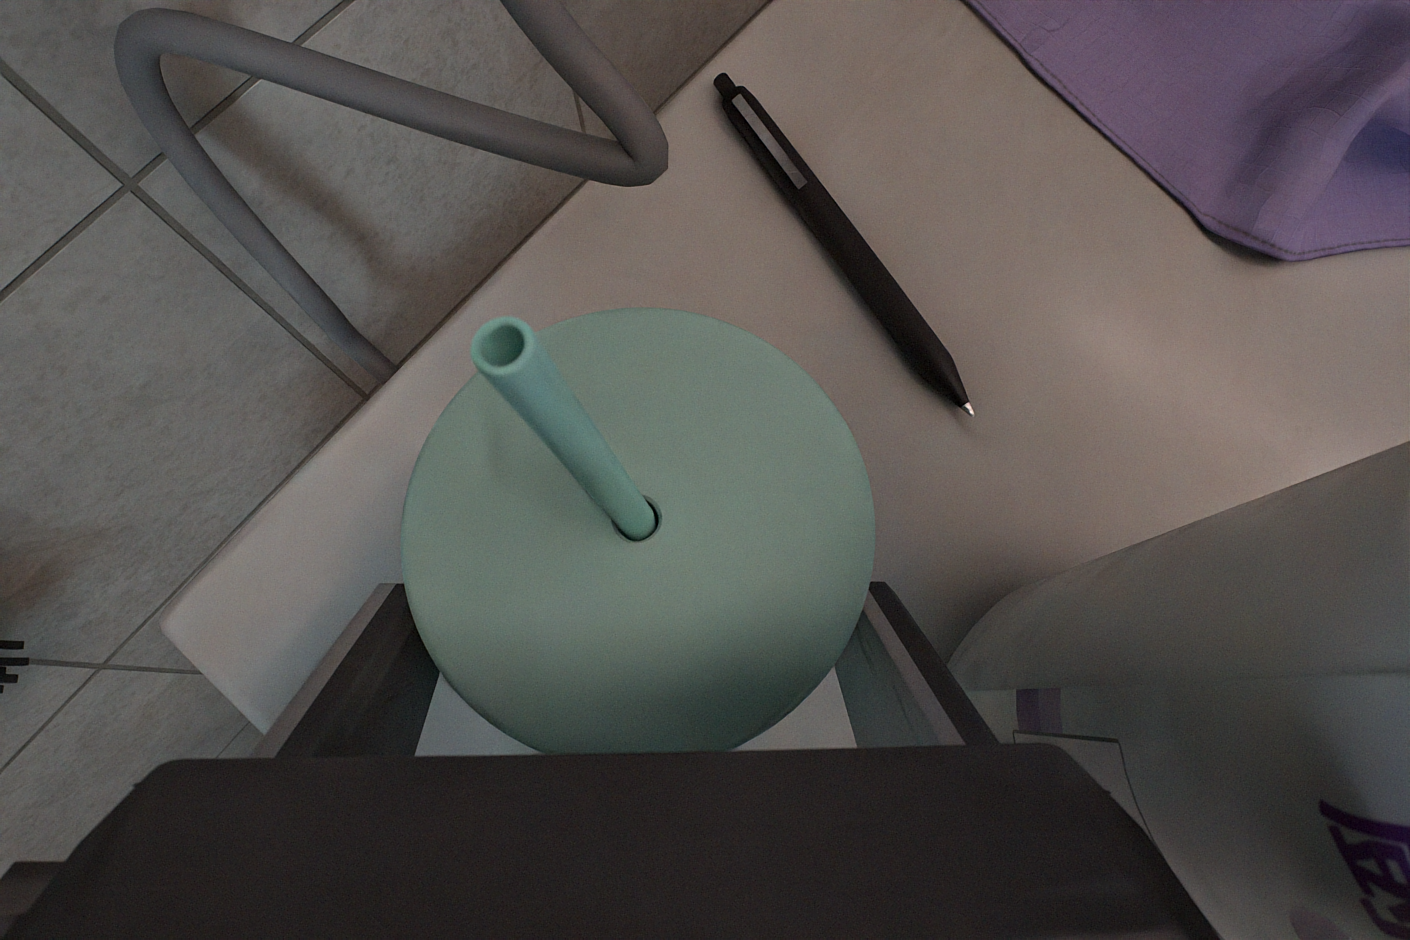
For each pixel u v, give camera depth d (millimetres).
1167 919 64
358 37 227
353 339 265
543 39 134
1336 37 244
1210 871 95
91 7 168
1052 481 228
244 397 283
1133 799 108
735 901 64
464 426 134
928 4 279
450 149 288
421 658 132
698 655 123
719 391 136
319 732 96
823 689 212
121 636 310
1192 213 252
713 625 124
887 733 119
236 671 214
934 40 274
